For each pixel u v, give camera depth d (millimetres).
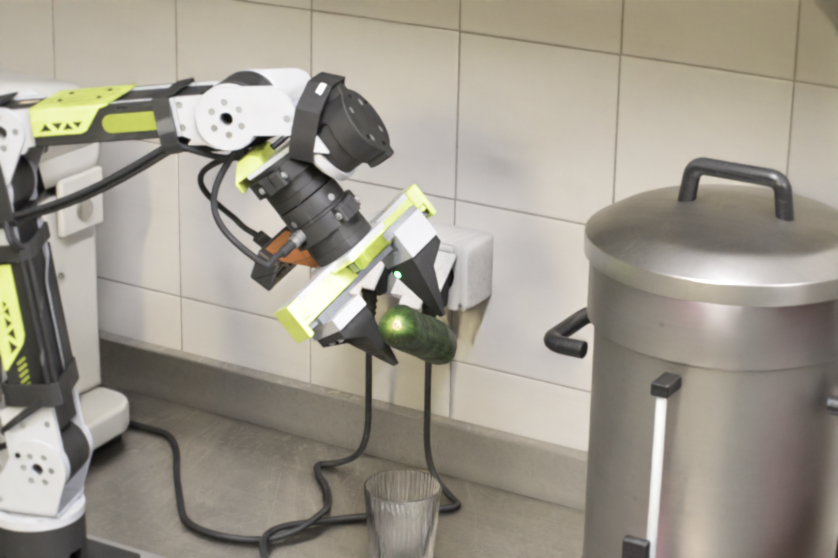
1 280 1762
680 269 1593
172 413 2311
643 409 1656
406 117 2095
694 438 1638
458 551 1999
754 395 1619
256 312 2270
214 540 2009
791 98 1872
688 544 1670
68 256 2163
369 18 2085
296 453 2214
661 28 1919
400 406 2193
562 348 1748
